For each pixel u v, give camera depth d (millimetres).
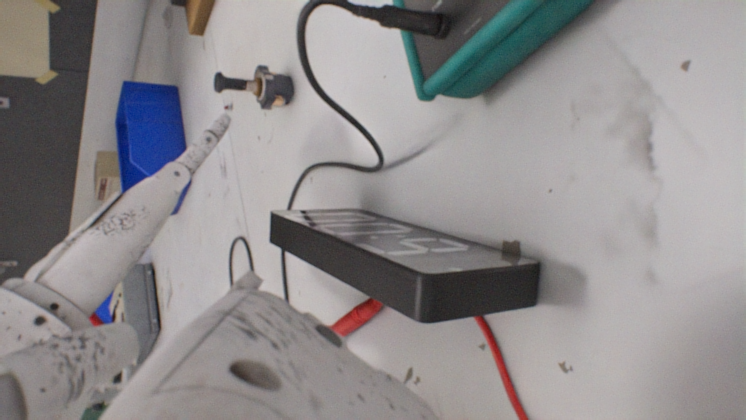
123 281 964
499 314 271
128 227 300
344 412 67
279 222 331
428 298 213
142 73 1077
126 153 851
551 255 243
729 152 182
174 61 848
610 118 218
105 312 1173
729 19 181
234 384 57
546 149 245
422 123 321
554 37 240
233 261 620
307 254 298
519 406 257
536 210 250
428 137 316
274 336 74
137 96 788
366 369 95
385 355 358
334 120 412
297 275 473
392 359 351
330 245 276
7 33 1001
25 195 1483
